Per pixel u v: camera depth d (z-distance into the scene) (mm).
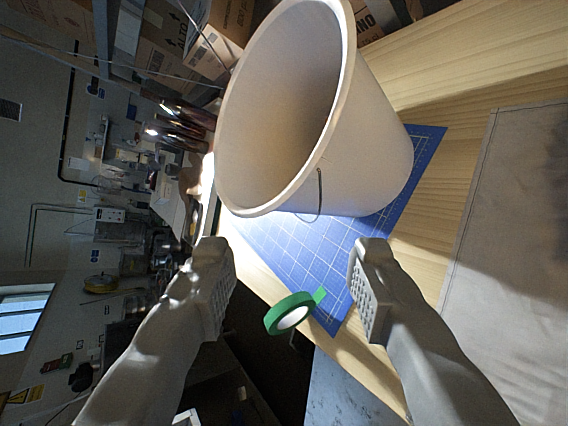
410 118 377
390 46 421
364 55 465
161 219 4457
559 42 254
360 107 207
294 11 251
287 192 206
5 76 3275
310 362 1504
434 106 350
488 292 277
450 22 345
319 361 634
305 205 271
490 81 299
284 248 590
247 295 2205
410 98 381
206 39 581
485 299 278
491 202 285
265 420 1529
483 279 282
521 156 268
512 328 258
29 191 3666
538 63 266
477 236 291
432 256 329
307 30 272
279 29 283
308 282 510
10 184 3516
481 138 300
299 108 412
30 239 3782
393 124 277
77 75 3763
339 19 184
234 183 360
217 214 1013
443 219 324
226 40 599
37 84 3494
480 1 318
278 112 406
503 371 259
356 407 535
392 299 74
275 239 624
